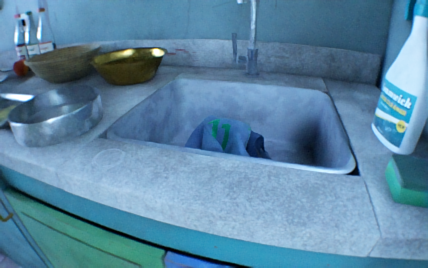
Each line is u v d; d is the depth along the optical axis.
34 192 0.418
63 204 0.395
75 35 0.887
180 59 0.780
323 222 0.230
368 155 0.329
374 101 0.520
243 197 0.269
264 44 0.684
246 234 0.254
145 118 0.528
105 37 0.855
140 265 0.371
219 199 0.267
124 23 0.807
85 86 0.502
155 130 0.581
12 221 0.518
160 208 0.273
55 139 0.368
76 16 0.843
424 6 0.249
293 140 0.653
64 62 0.624
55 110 0.481
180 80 0.658
